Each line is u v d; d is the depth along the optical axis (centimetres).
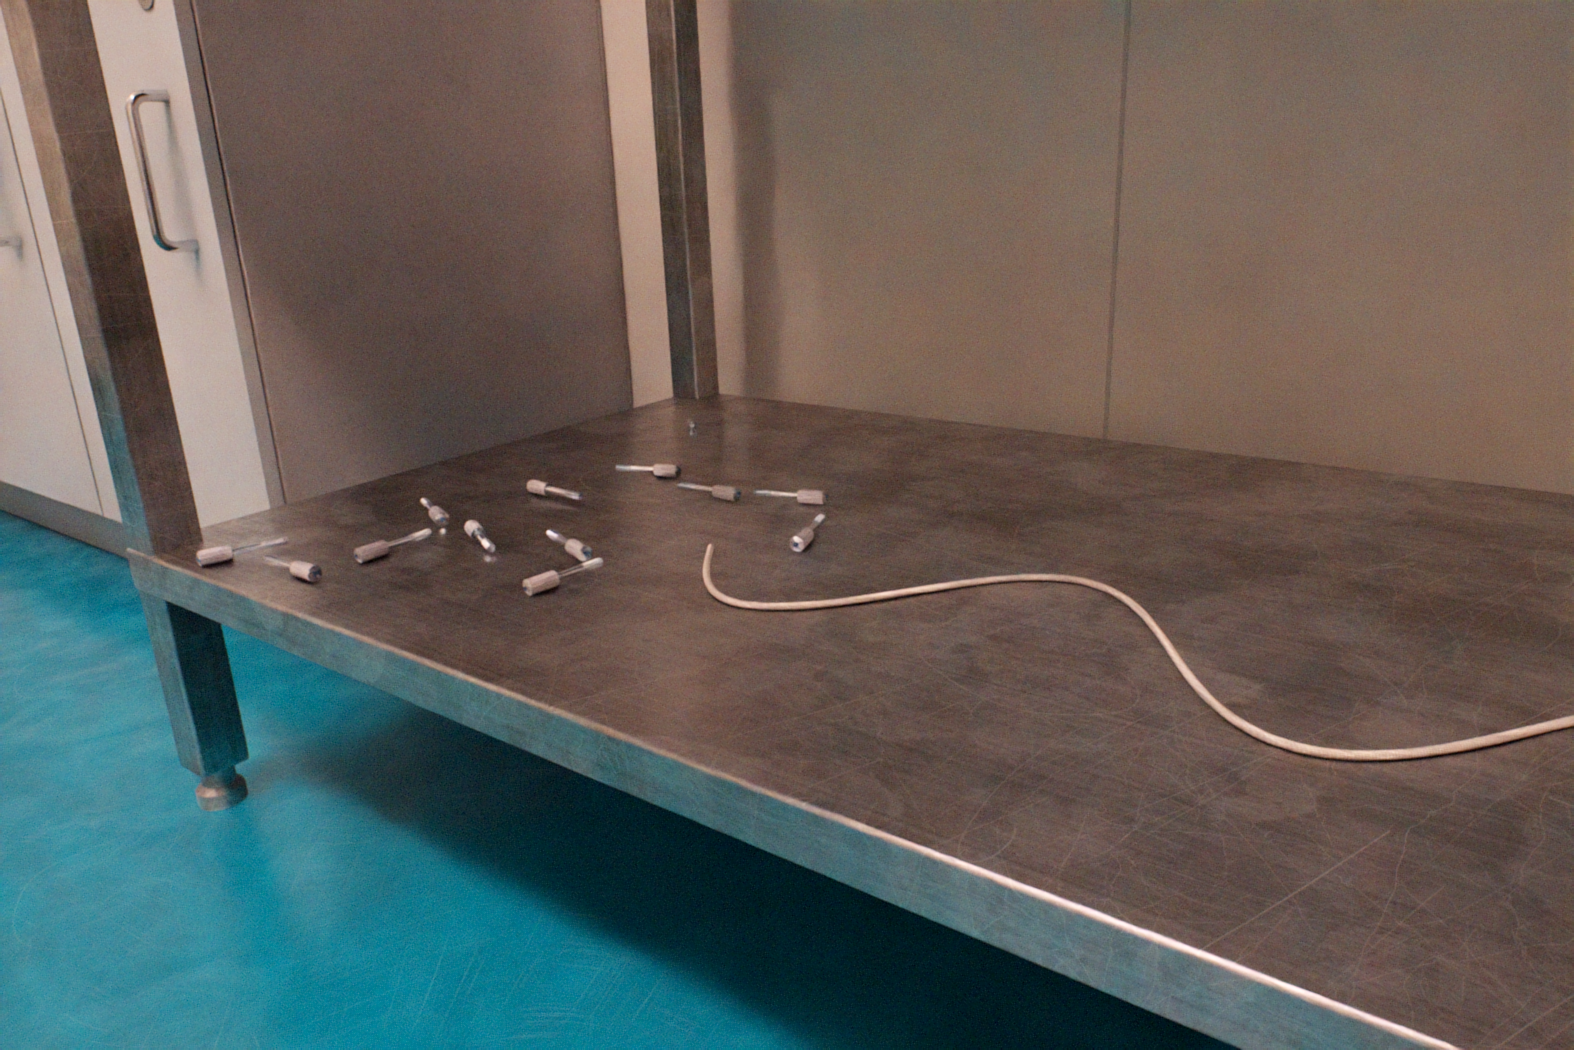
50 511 149.0
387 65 103.9
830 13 106.1
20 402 132.3
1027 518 74.8
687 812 47.6
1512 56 75.9
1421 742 45.6
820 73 108.5
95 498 126.5
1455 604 58.5
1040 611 59.9
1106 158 94.2
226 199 94.6
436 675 56.8
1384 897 36.5
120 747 91.8
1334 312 86.9
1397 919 35.5
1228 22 85.8
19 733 94.9
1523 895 36.3
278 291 99.2
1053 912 37.3
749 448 95.7
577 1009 61.3
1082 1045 57.4
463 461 95.5
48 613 121.3
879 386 114.3
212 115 92.8
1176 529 71.5
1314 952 34.2
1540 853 38.4
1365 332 86.0
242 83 93.8
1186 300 93.4
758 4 110.5
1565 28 73.8
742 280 121.2
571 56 120.5
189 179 94.8
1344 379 87.8
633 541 73.7
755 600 63.0
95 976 65.5
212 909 71.0
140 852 77.4
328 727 93.7
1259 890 37.1
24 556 140.3
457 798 82.3
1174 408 96.5
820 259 114.4
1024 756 45.8
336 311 103.8
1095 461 87.4
